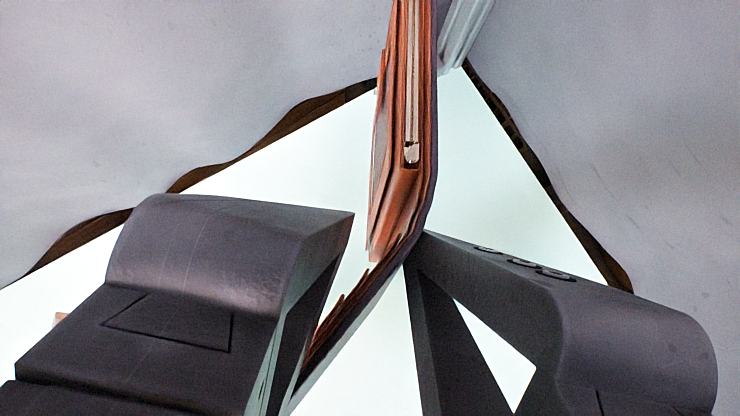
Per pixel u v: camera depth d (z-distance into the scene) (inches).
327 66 12.66
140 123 9.98
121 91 8.53
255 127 13.04
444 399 3.15
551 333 2.00
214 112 10.70
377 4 10.74
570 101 11.51
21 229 11.53
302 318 3.49
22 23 6.23
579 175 12.64
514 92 13.71
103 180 10.90
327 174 13.92
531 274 2.53
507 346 13.20
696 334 2.03
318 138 14.12
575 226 40.94
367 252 13.52
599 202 12.43
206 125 11.01
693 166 9.00
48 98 7.75
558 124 12.48
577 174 12.71
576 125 11.84
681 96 8.60
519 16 11.37
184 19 7.54
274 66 11.27
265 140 41.99
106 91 8.41
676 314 2.13
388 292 13.33
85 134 9.11
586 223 13.74
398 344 13.06
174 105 9.54
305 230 2.19
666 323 2.04
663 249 11.51
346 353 12.95
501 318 2.47
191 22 7.72
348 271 13.39
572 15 9.96
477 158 14.25
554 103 12.13
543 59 11.67
